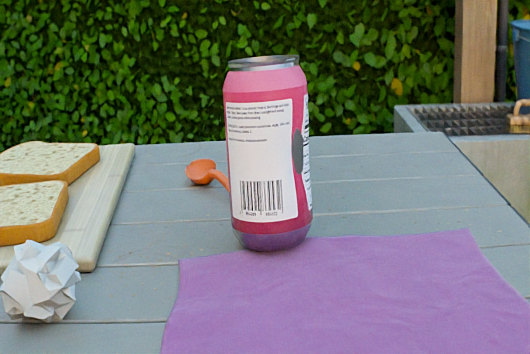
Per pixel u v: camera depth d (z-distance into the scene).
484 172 1.906
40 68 2.609
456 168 0.632
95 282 0.446
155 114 2.607
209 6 2.535
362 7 2.538
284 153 0.453
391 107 2.630
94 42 2.583
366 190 0.588
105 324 0.395
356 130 2.648
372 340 0.367
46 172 0.589
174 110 2.639
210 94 2.620
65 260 0.391
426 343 0.360
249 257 0.472
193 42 2.568
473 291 0.409
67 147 0.662
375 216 0.533
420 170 0.631
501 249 0.463
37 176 0.583
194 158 0.697
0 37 2.571
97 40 2.581
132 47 2.571
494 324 0.372
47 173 0.586
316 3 2.533
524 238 0.478
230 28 2.559
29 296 0.379
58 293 0.387
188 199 0.586
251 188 0.456
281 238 0.461
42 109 2.653
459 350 0.351
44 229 0.479
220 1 2.531
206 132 2.659
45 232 0.480
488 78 2.301
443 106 2.268
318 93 2.604
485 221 0.511
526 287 0.410
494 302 0.394
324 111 2.649
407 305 0.400
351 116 2.651
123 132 2.633
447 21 2.565
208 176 0.604
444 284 0.421
